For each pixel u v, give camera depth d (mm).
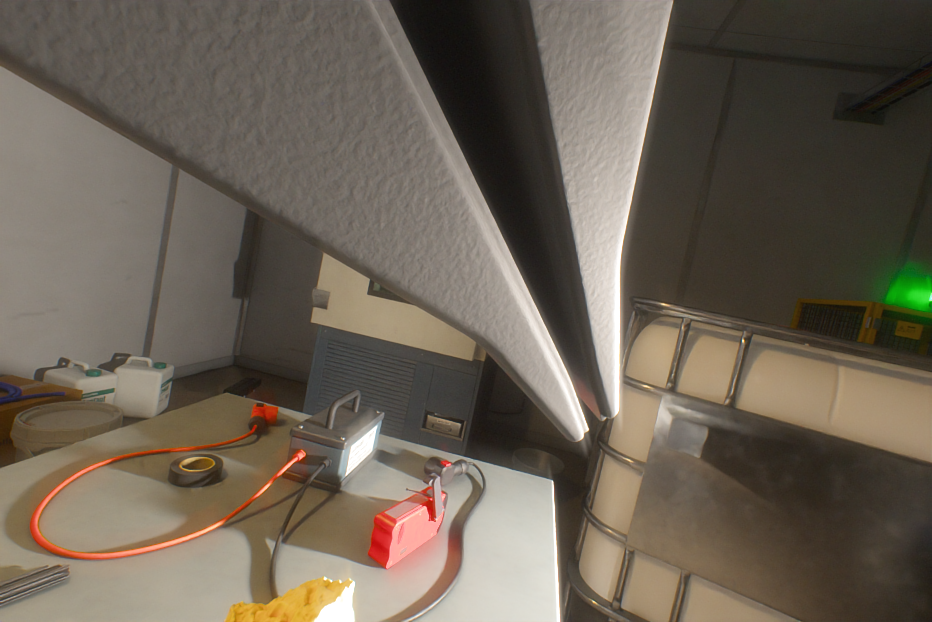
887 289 2948
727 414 1105
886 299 2949
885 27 2551
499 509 742
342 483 701
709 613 1146
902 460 976
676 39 3015
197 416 846
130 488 599
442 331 2107
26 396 1847
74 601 425
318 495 671
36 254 2106
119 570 467
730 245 3071
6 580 421
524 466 2247
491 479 845
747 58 3004
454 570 569
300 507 632
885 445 1015
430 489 635
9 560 456
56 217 2151
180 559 496
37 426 1705
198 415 851
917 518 967
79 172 2205
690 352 1180
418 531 589
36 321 2168
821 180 2974
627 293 3182
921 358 966
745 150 3031
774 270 3038
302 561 529
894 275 2937
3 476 578
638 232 3153
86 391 2140
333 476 686
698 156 3075
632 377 1270
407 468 818
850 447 1011
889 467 984
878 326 2274
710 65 3040
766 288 3050
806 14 2559
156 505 575
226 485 647
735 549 1093
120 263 2504
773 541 1064
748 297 3069
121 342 2618
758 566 1075
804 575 1040
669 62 3076
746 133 3026
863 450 1003
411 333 2129
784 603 1055
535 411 3311
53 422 1751
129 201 2477
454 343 2102
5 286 2021
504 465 2800
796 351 1132
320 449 687
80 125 2168
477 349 2184
